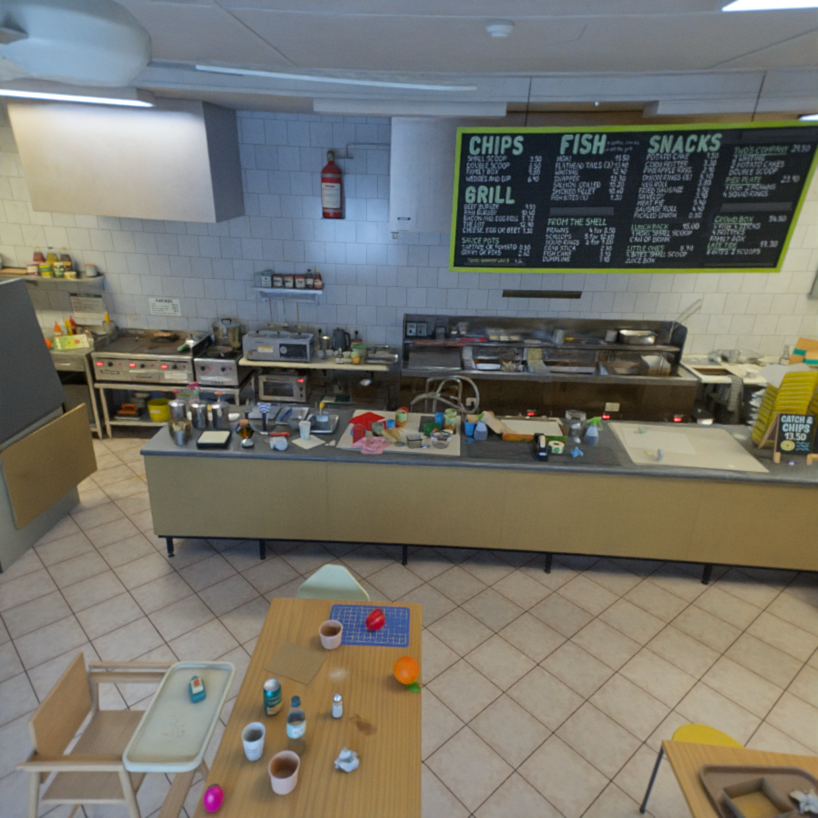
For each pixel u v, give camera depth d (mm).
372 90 3899
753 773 2149
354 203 5764
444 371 5568
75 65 903
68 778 2259
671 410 5641
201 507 4125
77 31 870
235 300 6165
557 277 5953
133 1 2391
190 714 2257
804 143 3826
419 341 5916
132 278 6128
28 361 4314
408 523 4114
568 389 5600
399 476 3978
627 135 3825
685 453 4106
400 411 4361
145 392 6593
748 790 2080
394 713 2286
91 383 5857
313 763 2104
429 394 5639
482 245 4138
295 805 1979
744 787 2073
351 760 2093
